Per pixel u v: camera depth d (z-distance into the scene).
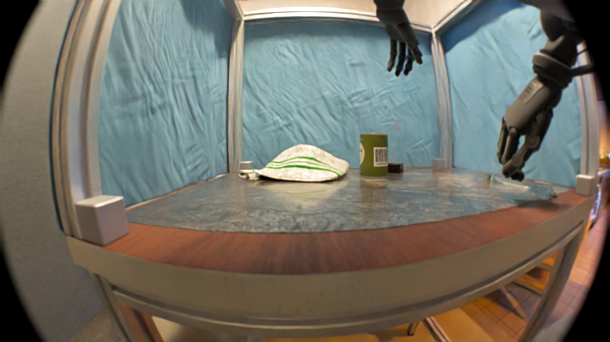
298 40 0.662
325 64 0.679
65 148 0.097
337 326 0.124
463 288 0.134
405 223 0.174
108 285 0.121
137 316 0.152
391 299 0.111
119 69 0.186
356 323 0.124
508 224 0.129
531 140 0.145
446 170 0.594
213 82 0.527
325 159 0.512
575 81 0.140
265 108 0.689
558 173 0.224
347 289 0.109
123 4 0.153
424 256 0.113
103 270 0.108
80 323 0.371
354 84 0.678
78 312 0.387
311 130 0.696
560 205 0.129
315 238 0.158
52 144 0.100
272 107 0.688
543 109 0.123
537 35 0.208
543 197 0.162
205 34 0.428
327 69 0.681
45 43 0.259
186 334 0.769
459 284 0.112
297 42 0.663
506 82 0.364
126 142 0.220
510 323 0.542
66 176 0.100
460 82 0.575
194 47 0.395
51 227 0.375
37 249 0.283
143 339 0.139
